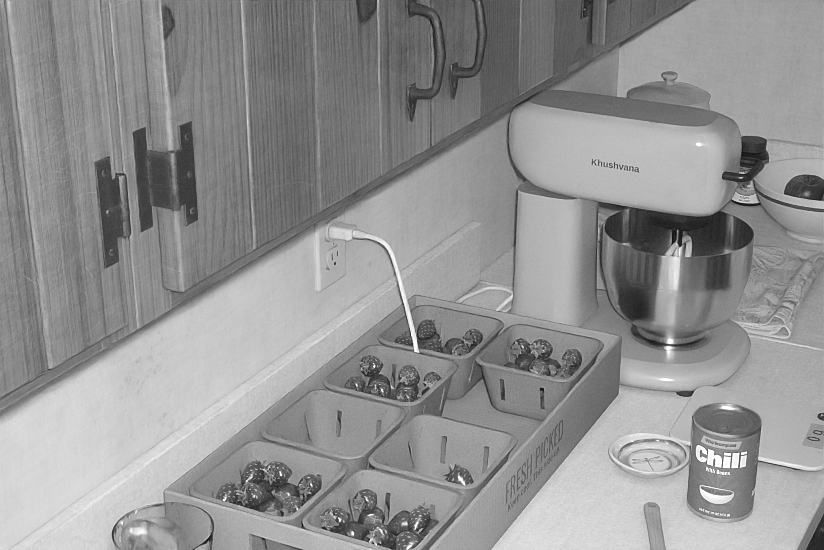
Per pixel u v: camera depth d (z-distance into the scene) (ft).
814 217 7.616
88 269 2.991
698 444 5.219
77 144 2.889
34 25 2.719
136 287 3.250
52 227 2.867
